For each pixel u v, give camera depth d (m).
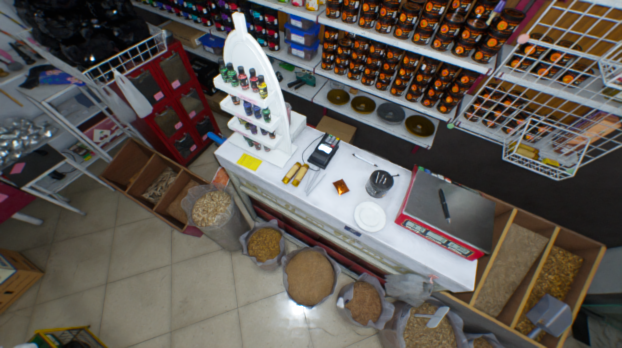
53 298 1.513
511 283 1.125
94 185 1.978
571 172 1.084
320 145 1.036
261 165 1.017
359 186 0.979
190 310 1.508
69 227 1.772
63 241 1.713
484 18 0.930
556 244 1.163
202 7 1.516
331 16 1.129
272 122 0.848
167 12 1.712
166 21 2.212
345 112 1.543
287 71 1.765
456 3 0.937
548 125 0.984
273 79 0.721
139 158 1.840
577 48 0.833
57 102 1.825
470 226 0.772
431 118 1.541
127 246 1.713
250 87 0.783
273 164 1.023
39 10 1.036
